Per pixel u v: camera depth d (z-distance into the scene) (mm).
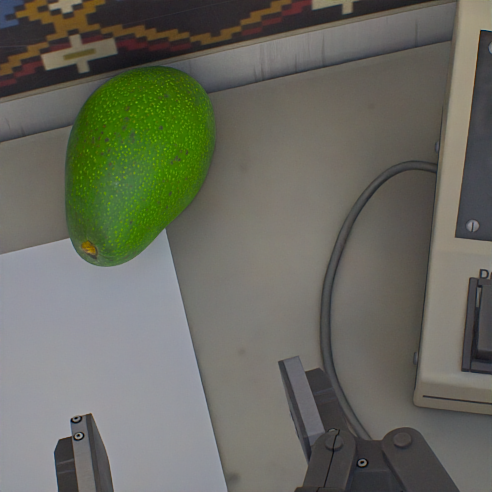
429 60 568
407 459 348
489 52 436
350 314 514
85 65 538
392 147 548
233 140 555
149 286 522
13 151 559
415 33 572
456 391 466
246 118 559
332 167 546
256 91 565
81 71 541
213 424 497
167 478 485
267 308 518
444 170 462
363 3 544
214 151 553
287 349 509
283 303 518
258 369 506
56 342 514
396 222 532
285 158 549
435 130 551
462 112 449
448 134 454
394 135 551
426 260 523
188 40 540
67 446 386
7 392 505
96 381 505
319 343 509
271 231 533
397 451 351
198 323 517
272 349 510
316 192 541
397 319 512
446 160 459
